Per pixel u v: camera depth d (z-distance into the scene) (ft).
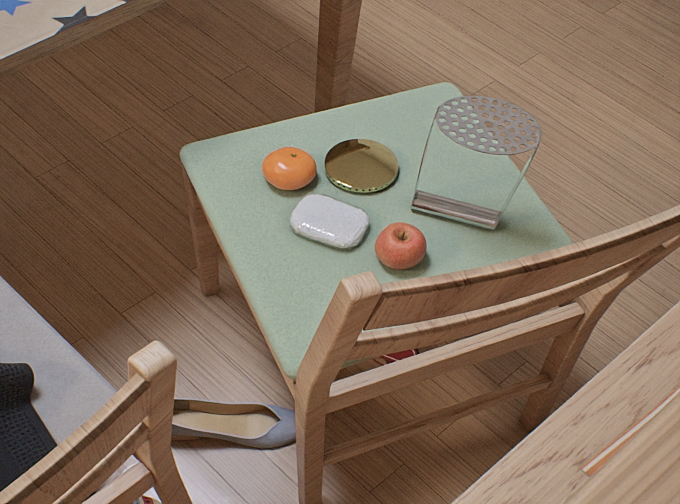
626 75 6.543
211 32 6.516
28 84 6.094
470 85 6.374
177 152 5.830
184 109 6.056
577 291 3.067
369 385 3.551
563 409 1.976
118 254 5.338
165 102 6.081
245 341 5.053
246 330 5.095
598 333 5.239
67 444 2.052
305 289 3.637
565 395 4.989
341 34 4.805
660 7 7.024
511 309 2.951
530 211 3.962
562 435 1.939
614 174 5.972
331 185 3.949
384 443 4.133
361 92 6.261
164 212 5.541
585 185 5.898
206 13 6.631
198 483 4.559
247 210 3.857
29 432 3.194
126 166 5.734
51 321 5.045
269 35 6.538
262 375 4.937
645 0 7.062
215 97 6.140
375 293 2.323
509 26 6.773
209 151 4.041
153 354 2.165
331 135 4.138
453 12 6.824
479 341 3.689
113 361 4.926
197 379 4.896
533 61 6.564
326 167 3.941
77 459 2.080
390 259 3.600
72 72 6.188
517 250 3.820
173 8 6.639
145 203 5.572
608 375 2.033
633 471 1.087
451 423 4.845
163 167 5.749
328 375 3.092
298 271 3.685
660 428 1.123
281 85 6.249
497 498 1.848
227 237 3.780
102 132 5.888
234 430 4.697
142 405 2.255
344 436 4.760
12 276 5.200
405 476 4.653
